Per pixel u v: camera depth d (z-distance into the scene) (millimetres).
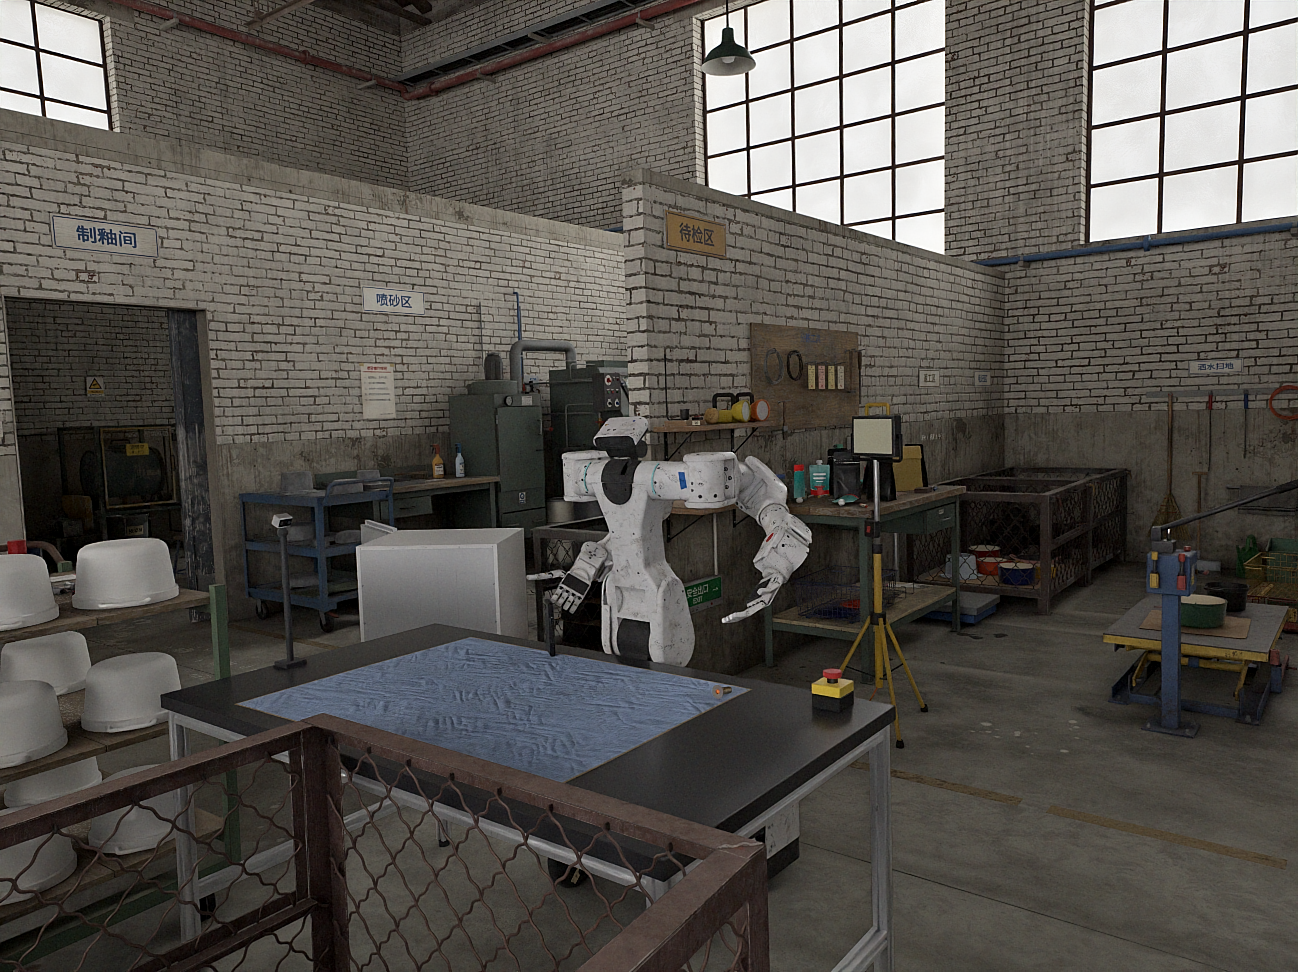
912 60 8543
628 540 2523
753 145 9563
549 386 8850
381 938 2514
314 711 2158
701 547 4518
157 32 10020
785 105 9337
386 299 7374
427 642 2764
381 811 2826
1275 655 3898
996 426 7961
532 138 11175
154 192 5994
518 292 8503
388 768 1801
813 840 2979
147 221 5963
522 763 1798
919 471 5358
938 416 6923
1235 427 7129
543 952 2421
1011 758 3602
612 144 10461
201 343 6321
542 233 8725
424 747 1643
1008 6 7858
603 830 1407
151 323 10012
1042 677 4606
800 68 9209
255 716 2142
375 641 2798
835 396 5559
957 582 5499
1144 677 4549
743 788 1652
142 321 9941
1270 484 7029
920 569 6712
